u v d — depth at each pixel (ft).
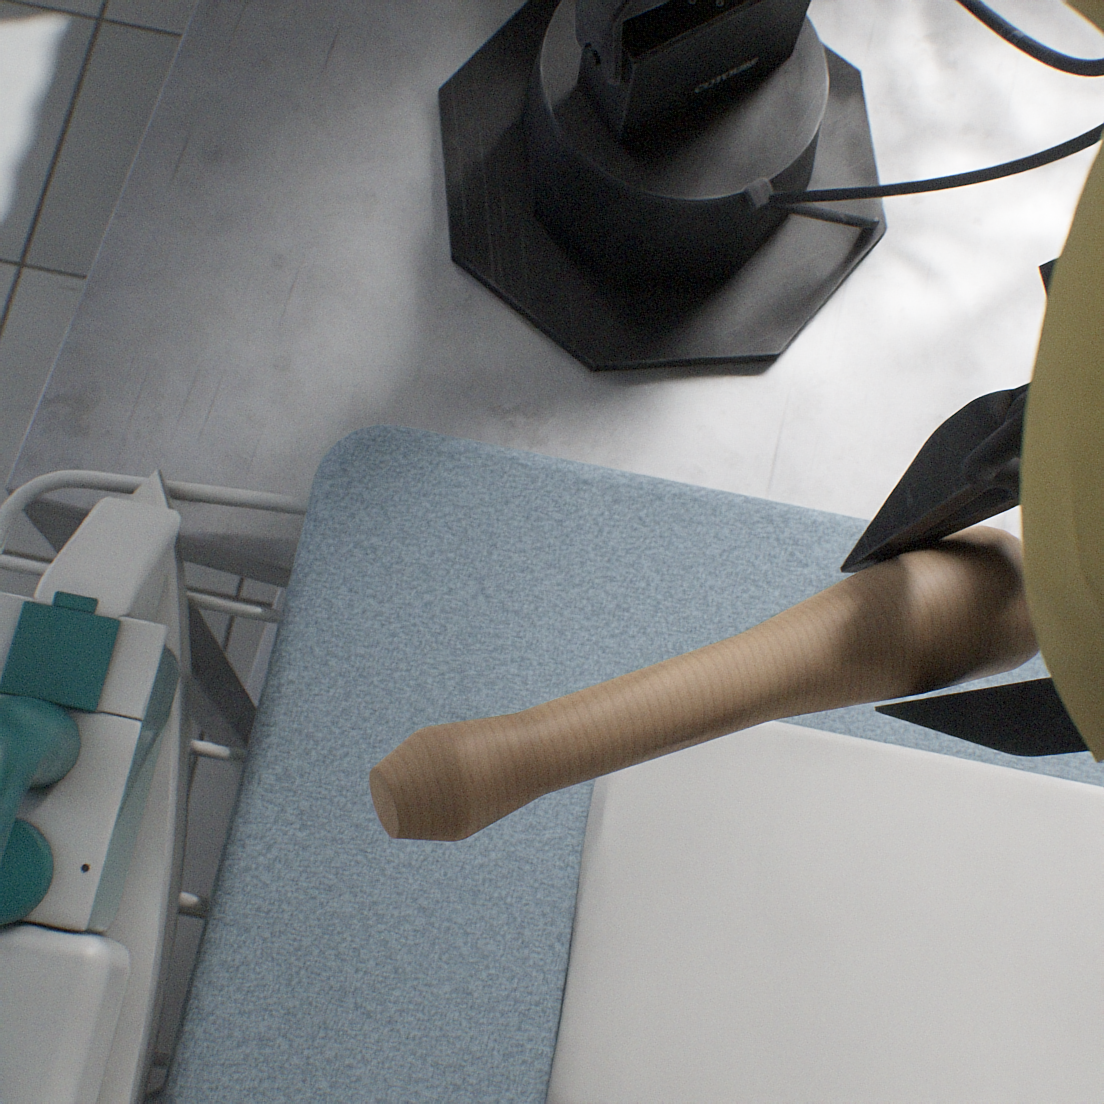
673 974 1.992
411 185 2.432
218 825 4.851
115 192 5.431
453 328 2.369
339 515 2.143
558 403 2.346
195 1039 1.943
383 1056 1.950
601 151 2.165
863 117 2.483
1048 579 0.635
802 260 2.405
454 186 2.403
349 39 2.498
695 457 2.335
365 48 2.495
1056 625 0.653
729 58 2.123
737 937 2.010
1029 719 1.305
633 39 1.996
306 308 2.363
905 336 2.412
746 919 2.018
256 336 2.346
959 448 1.353
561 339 2.346
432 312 2.374
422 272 2.392
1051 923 2.042
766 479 2.332
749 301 2.380
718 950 2.004
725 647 1.386
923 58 2.555
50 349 5.255
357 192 2.423
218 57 2.474
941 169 2.499
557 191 2.282
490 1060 1.957
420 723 2.070
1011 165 1.894
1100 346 0.546
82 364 2.316
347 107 2.464
